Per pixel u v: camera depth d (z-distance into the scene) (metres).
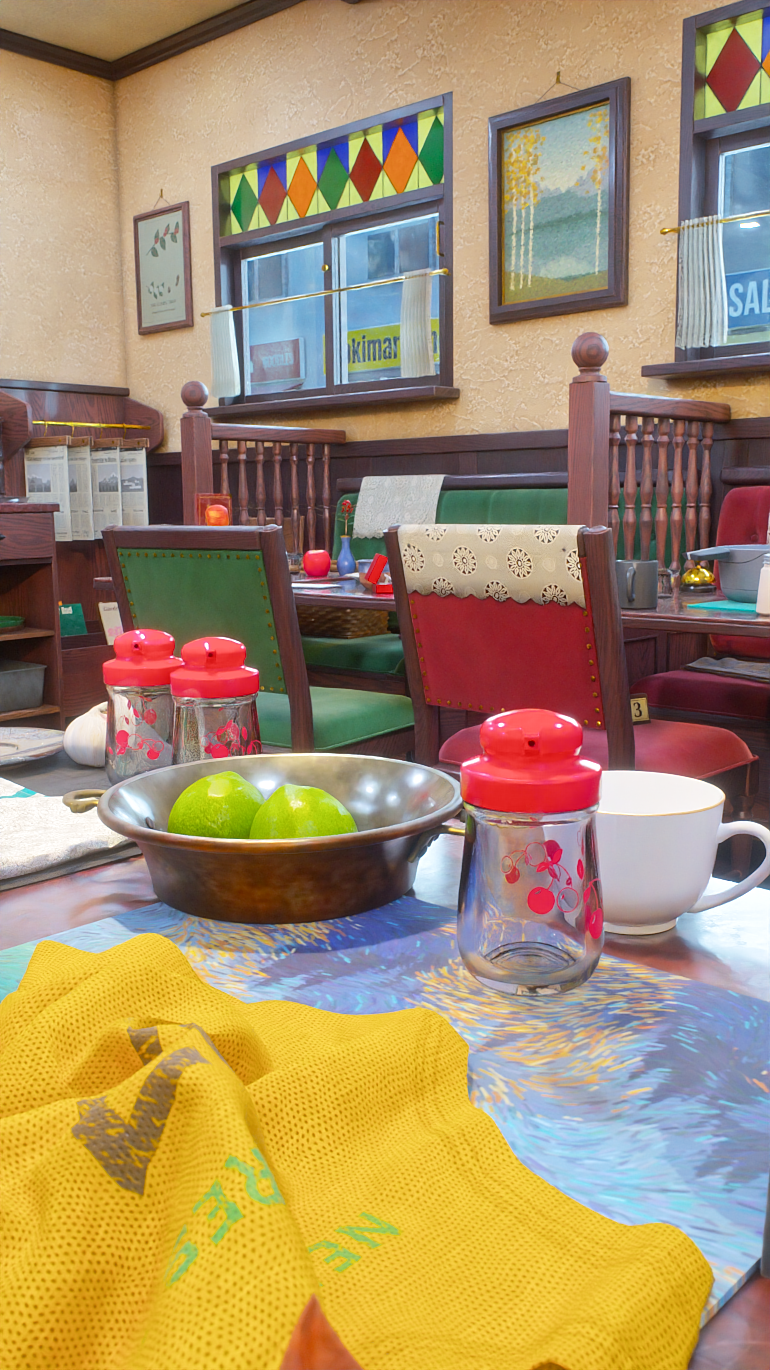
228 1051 0.390
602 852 0.556
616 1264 0.312
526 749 0.478
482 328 3.747
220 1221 0.264
